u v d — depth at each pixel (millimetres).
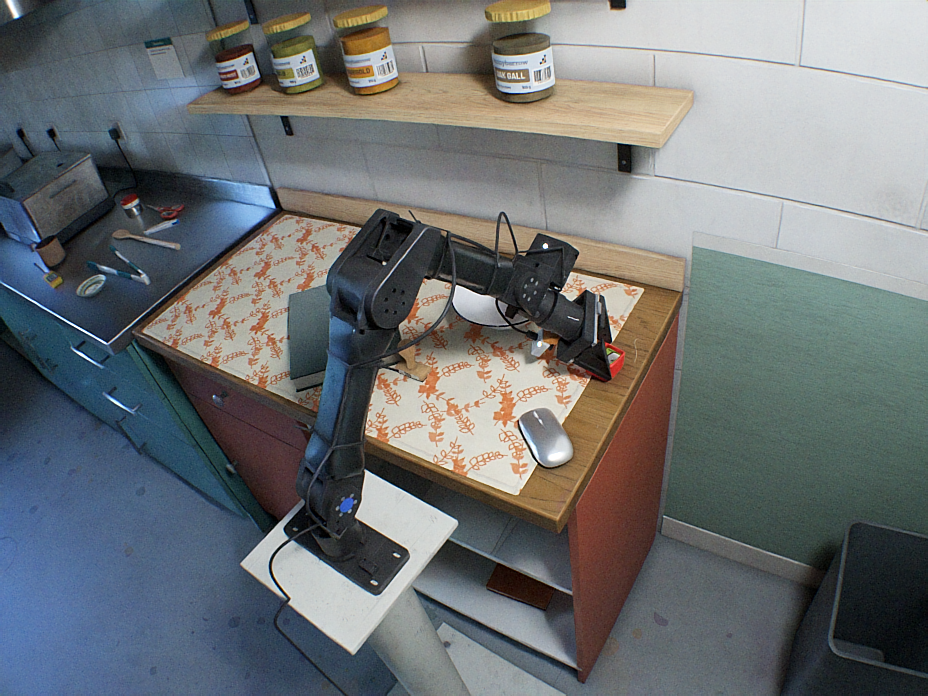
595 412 976
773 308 1085
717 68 863
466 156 1241
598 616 1336
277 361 1189
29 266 1762
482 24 1019
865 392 1081
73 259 1720
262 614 1746
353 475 746
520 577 1587
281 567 818
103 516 2103
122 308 1443
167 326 1345
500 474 916
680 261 1116
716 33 827
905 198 822
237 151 1625
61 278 1608
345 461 727
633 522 1361
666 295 1159
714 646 1485
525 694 1468
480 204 1308
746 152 927
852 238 915
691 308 1190
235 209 1737
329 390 710
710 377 1278
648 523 1560
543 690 1469
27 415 2621
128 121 1833
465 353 1123
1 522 2135
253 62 1249
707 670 1442
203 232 1666
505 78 916
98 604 1818
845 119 803
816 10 726
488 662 1547
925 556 1100
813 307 1036
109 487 2208
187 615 1765
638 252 1155
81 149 2162
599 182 1117
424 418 1022
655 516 1634
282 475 1528
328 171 1494
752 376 1214
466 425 997
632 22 884
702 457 1454
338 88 1163
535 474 907
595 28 922
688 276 1147
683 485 1563
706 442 1413
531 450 939
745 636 1487
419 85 1091
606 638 1542
